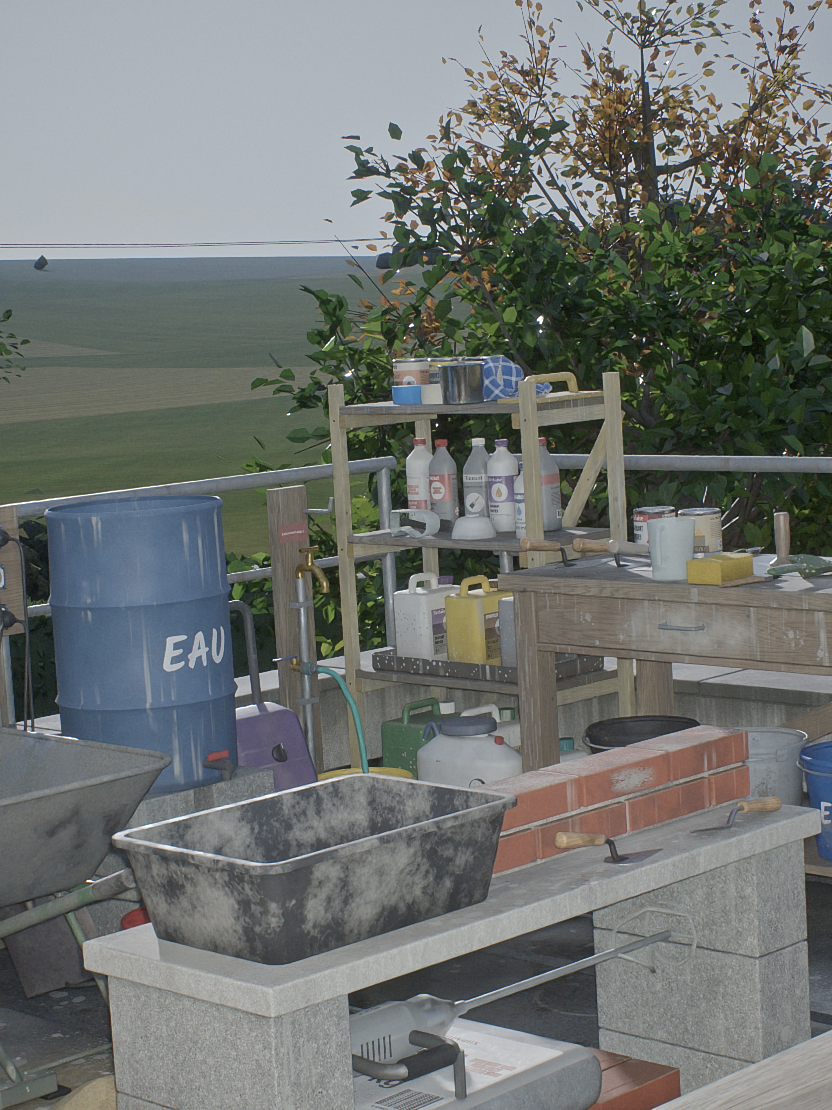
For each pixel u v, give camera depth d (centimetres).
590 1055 389.9
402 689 699.8
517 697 683.2
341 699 682.6
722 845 402.9
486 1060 386.4
